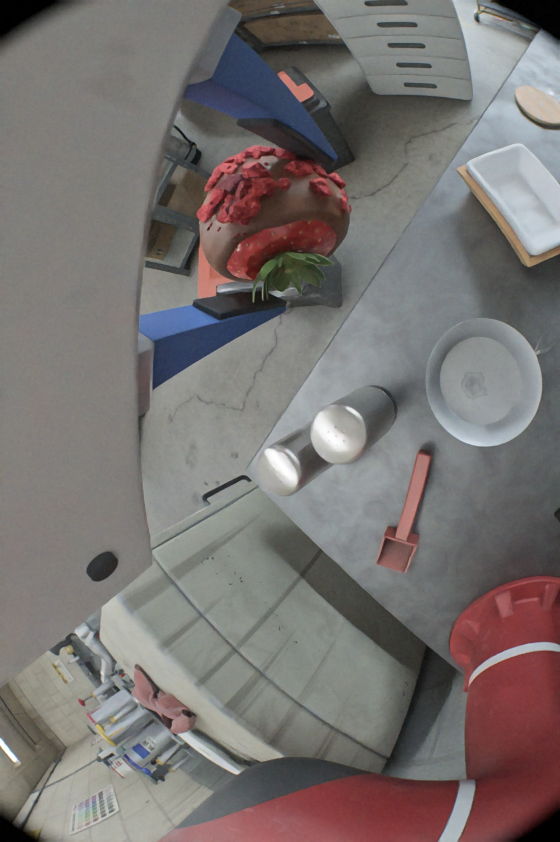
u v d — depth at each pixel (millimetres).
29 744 921
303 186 57
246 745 283
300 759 125
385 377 304
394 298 280
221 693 292
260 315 82
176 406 1856
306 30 557
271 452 240
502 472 250
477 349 243
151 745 487
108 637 495
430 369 246
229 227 64
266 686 327
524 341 190
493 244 207
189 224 1316
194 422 1789
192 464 1878
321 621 470
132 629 342
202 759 613
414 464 304
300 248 72
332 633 457
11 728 896
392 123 800
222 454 1711
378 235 1020
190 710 350
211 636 360
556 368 200
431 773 179
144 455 2189
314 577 550
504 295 216
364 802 63
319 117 655
